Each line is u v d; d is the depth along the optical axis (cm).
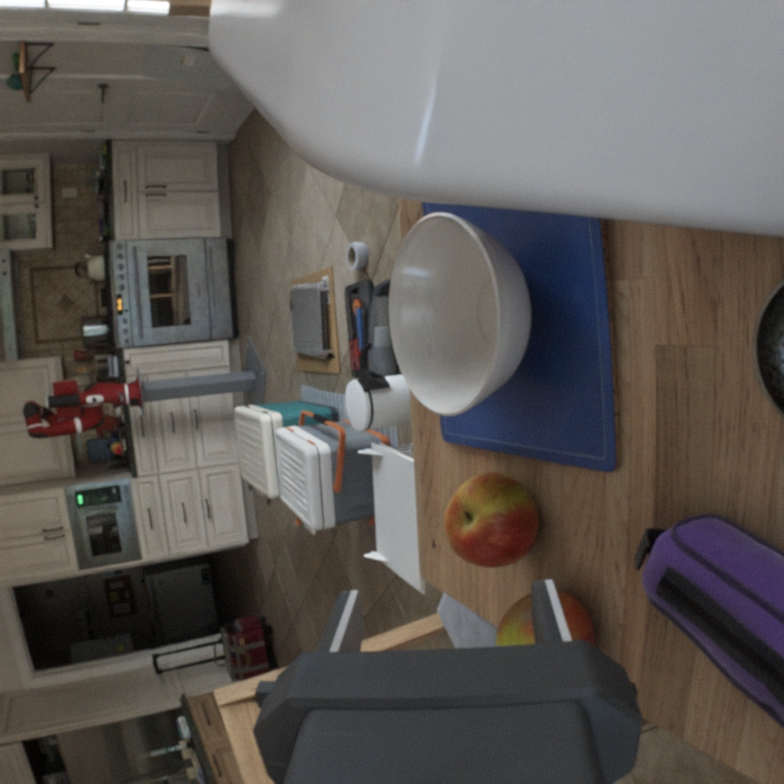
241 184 401.3
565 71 12.3
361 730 15.2
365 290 237.0
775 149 17.0
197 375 426.8
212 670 475.1
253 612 529.0
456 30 11.0
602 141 14.0
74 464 443.9
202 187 416.8
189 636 685.9
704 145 15.5
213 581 733.0
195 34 247.7
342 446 222.5
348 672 17.3
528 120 12.9
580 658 16.6
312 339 290.0
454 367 48.3
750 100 15.0
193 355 424.3
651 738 128.1
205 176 417.2
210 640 510.7
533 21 11.3
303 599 375.5
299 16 12.3
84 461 447.8
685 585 27.8
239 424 303.3
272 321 363.8
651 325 34.7
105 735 397.9
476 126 12.5
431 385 47.5
